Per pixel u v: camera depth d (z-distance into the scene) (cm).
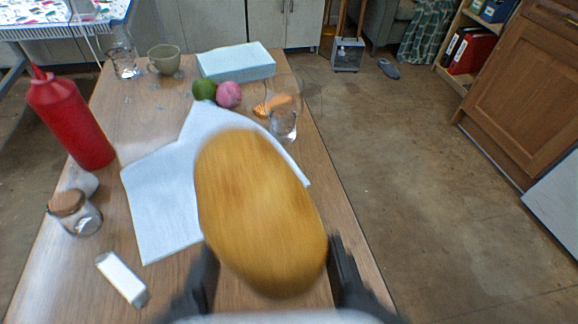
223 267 49.6
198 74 90.6
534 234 139.1
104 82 86.0
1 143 168.6
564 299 119.0
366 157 170.4
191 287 14.9
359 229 55.4
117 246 51.5
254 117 77.2
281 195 15.3
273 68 89.1
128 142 69.3
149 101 80.4
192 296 14.7
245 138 15.6
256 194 14.9
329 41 271.5
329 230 55.0
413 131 187.7
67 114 52.3
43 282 47.0
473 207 148.6
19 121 182.0
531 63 136.3
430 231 138.4
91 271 48.4
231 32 221.5
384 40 235.0
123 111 77.1
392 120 194.7
